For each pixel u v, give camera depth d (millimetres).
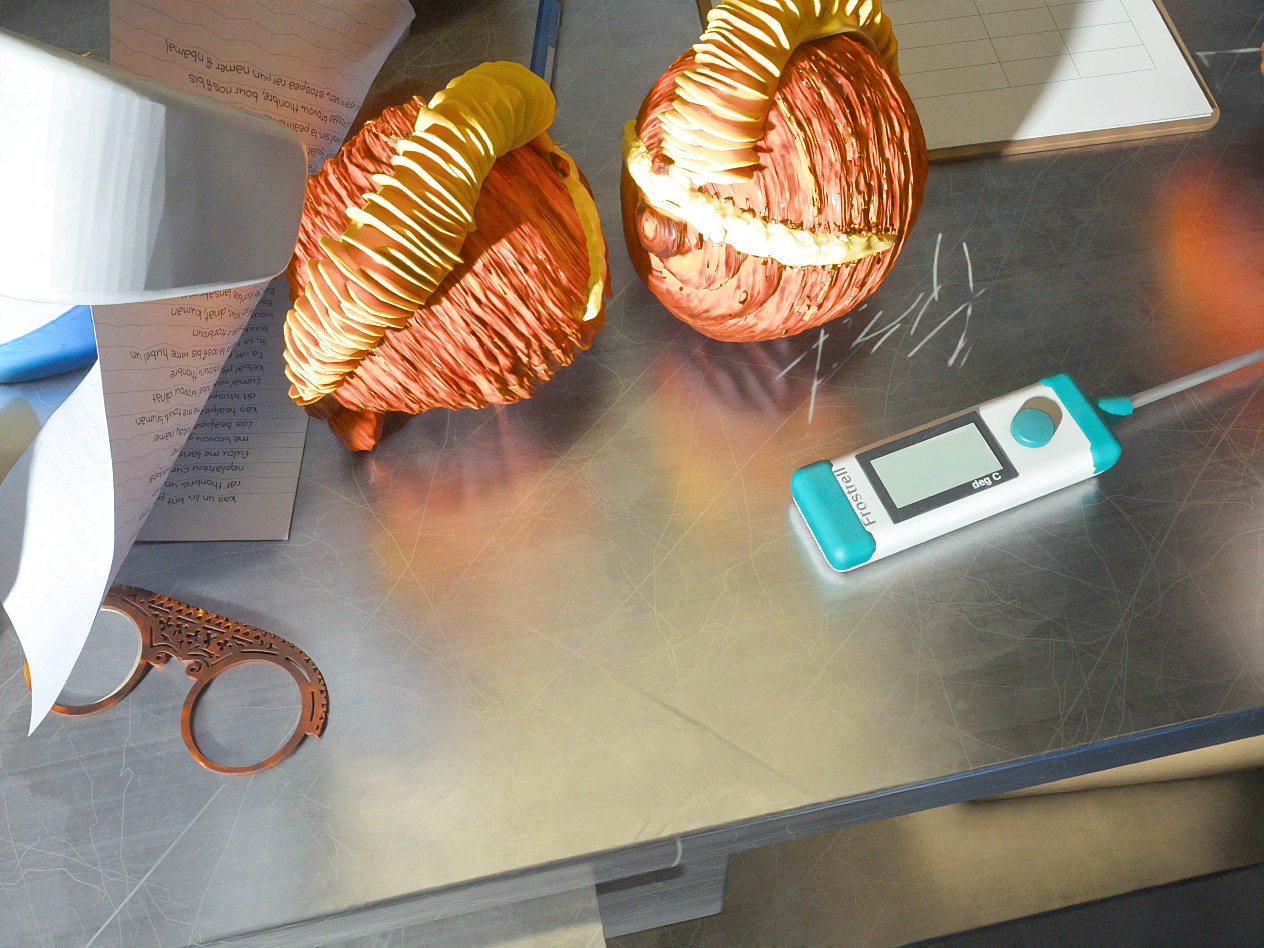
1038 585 444
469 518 466
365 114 580
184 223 263
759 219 419
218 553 462
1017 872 1067
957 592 444
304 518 468
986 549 452
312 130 437
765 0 411
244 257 283
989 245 527
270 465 480
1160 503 460
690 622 441
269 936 401
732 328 458
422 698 430
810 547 455
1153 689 423
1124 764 450
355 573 455
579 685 430
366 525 466
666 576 451
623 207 469
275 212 287
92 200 246
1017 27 589
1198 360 493
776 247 419
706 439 481
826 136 412
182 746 423
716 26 414
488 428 487
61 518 441
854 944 1041
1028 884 1061
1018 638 434
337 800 412
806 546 455
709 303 448
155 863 403
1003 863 1071
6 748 425
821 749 416
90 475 444
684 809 407
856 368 496
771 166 414
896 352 499
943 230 532
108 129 242
